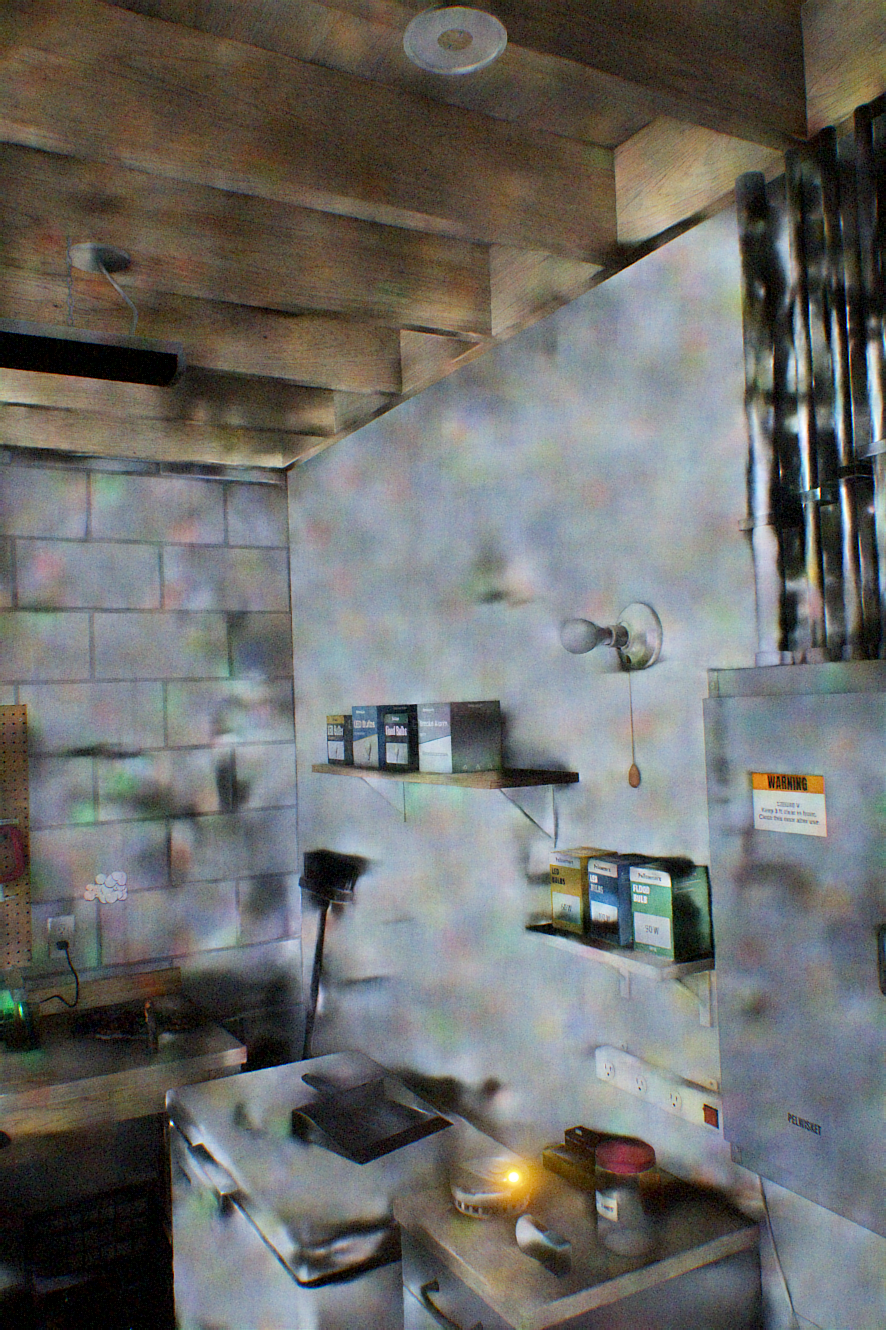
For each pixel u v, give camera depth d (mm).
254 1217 1813
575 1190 1684
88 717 2916
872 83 1319
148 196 1785
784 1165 1362
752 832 1403
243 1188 1868
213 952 3054
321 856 2936
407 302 2024
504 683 2164
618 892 1656
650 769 1766
